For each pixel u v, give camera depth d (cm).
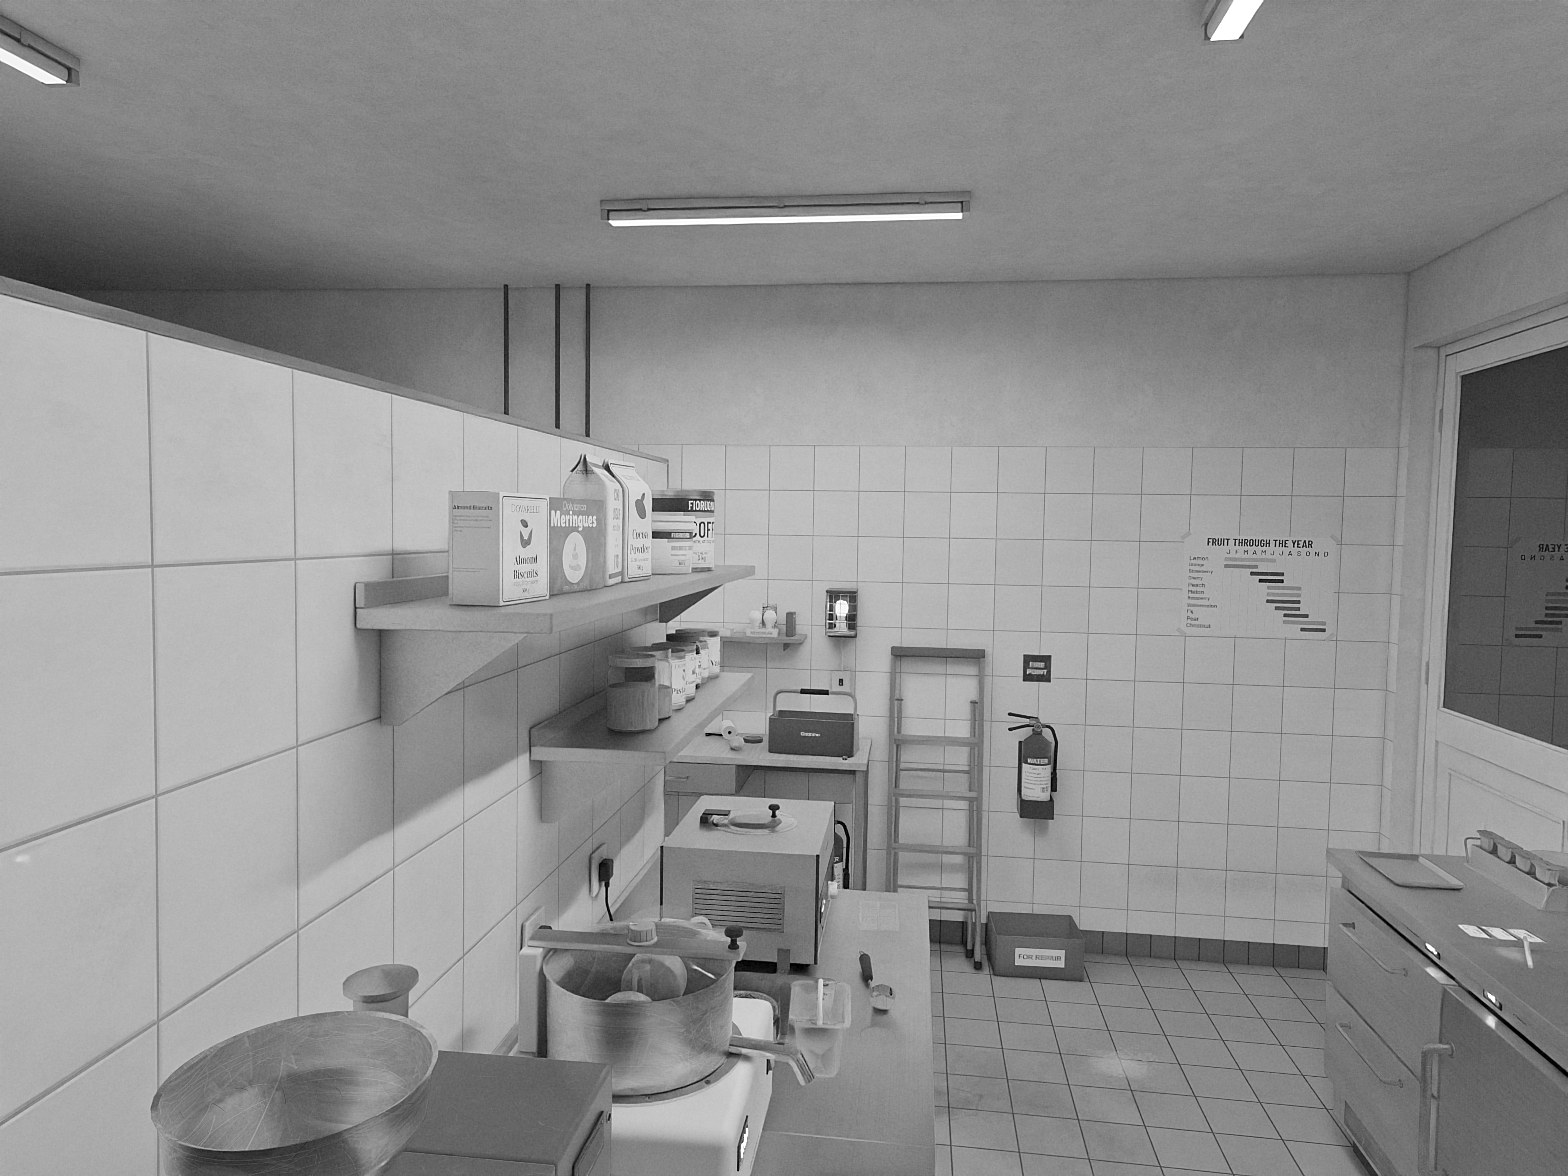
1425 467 411.7
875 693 452.7
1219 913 439.2
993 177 307.9
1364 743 428.0
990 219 349.5
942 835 452.4
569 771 179.7
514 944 170.6
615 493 168.3
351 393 118.0
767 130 274.1
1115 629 438.1
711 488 457.1
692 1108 133.5
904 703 451.4
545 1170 86.3
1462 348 391.1
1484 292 360.6
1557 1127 199.5
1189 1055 361.9
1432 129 269.5
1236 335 425.5
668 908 219.9
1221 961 439.7
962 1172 294.2
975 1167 296.6
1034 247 383.3
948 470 443.4
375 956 126.5
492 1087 98.6
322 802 114.3
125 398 85.0
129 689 86.2
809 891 215.7
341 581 116.8
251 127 280.5
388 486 126.6
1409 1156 256.5
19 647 75.8
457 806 147.9
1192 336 427.7
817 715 435.1
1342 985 296.0
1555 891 261.4
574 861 199.7
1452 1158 236.7
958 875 452.5
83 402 80.9
